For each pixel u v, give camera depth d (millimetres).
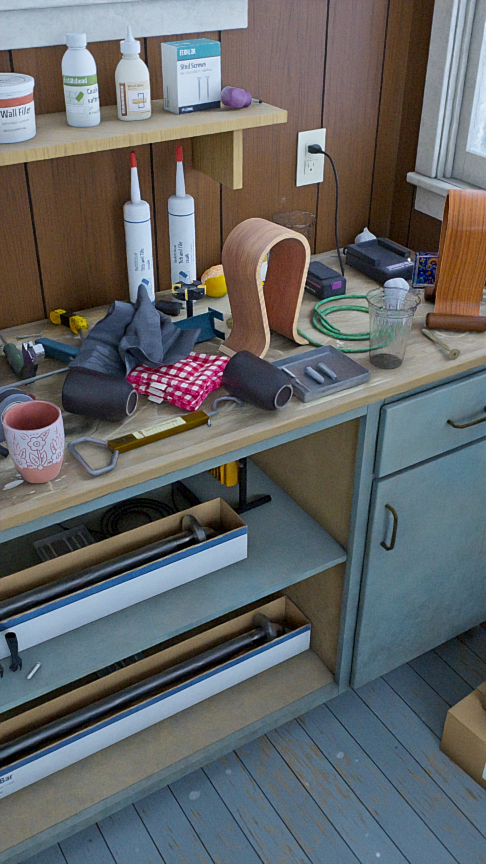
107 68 1518
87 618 1537
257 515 1804
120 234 1690
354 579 1725
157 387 1401
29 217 1574
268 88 1707
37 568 1552
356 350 1561
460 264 1586
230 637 1978
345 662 1864
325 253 1964
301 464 1775
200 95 1502
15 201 1546
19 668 1458
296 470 1801
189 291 1589
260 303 1457
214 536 1672
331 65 1759
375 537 1657
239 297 1498
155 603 1588
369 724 1958
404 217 2009
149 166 1652
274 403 1357
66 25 1434
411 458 1594
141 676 1875
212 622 2057
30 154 1318
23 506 1186
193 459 1301
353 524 1644
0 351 1551
